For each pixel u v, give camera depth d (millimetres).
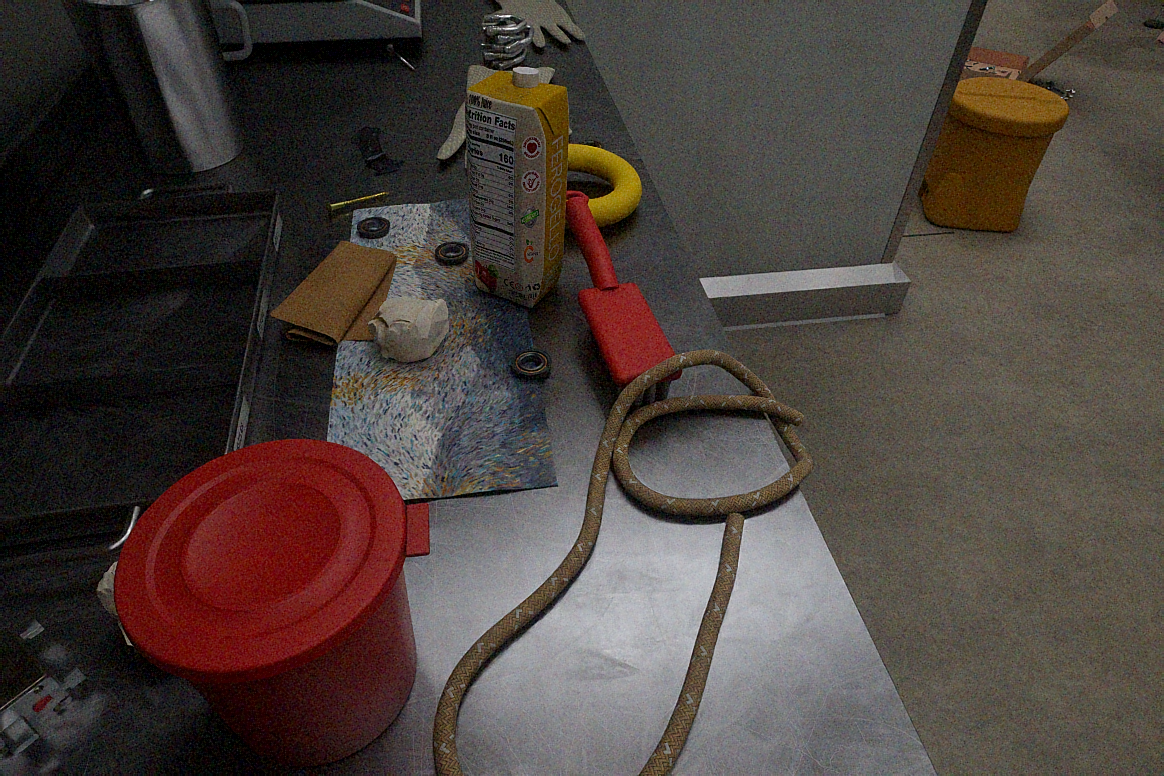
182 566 336
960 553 1579
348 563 339
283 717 349
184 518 356
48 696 408
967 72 3433
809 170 1872
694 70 1654
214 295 700
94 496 526
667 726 410
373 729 401
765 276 2067
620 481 539
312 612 321
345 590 327
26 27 926
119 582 329
